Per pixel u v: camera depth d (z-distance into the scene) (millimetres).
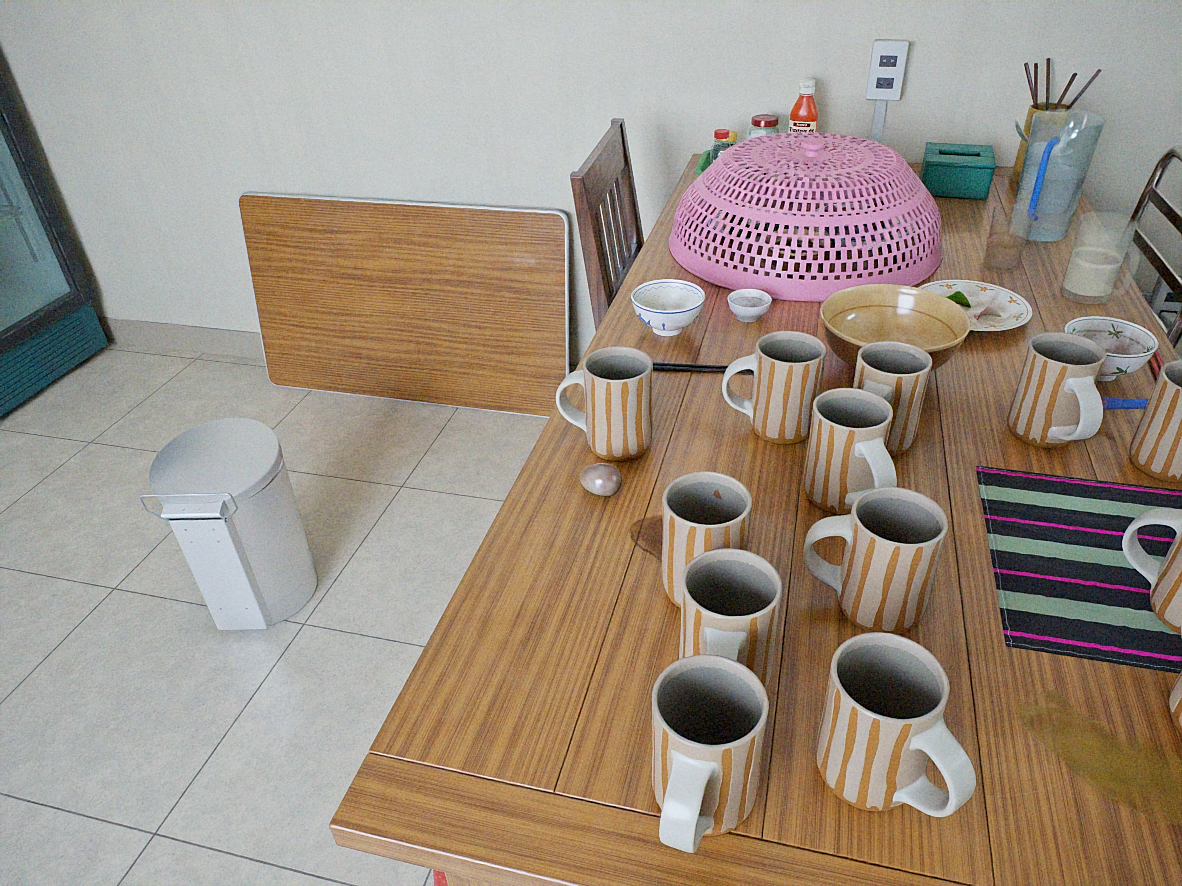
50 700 1725
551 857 652
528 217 2253
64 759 1610
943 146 1813
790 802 682
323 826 1481
